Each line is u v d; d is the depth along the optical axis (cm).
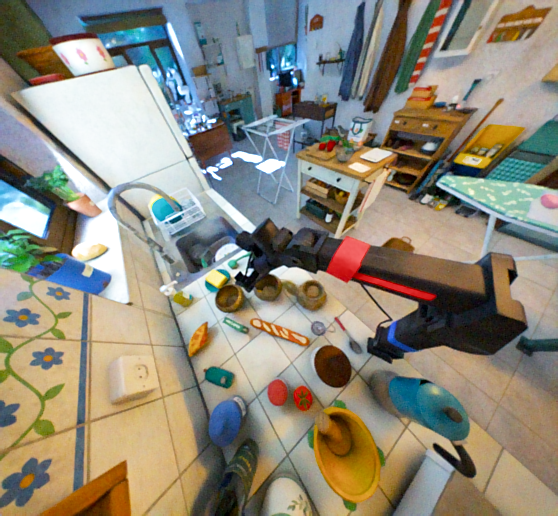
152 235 98.5
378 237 186.4
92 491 12.0
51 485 17.4
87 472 20.2
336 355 39.3
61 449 19.5
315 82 264.2
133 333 40.7
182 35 301.3
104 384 27.9
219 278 67.5
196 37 325.1
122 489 13.4
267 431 41.9
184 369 49.1
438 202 201.1
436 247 168.4
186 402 41.4
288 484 33.6
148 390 32.0
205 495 30.8
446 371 110.7
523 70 133.6
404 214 202.1
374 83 199.7
